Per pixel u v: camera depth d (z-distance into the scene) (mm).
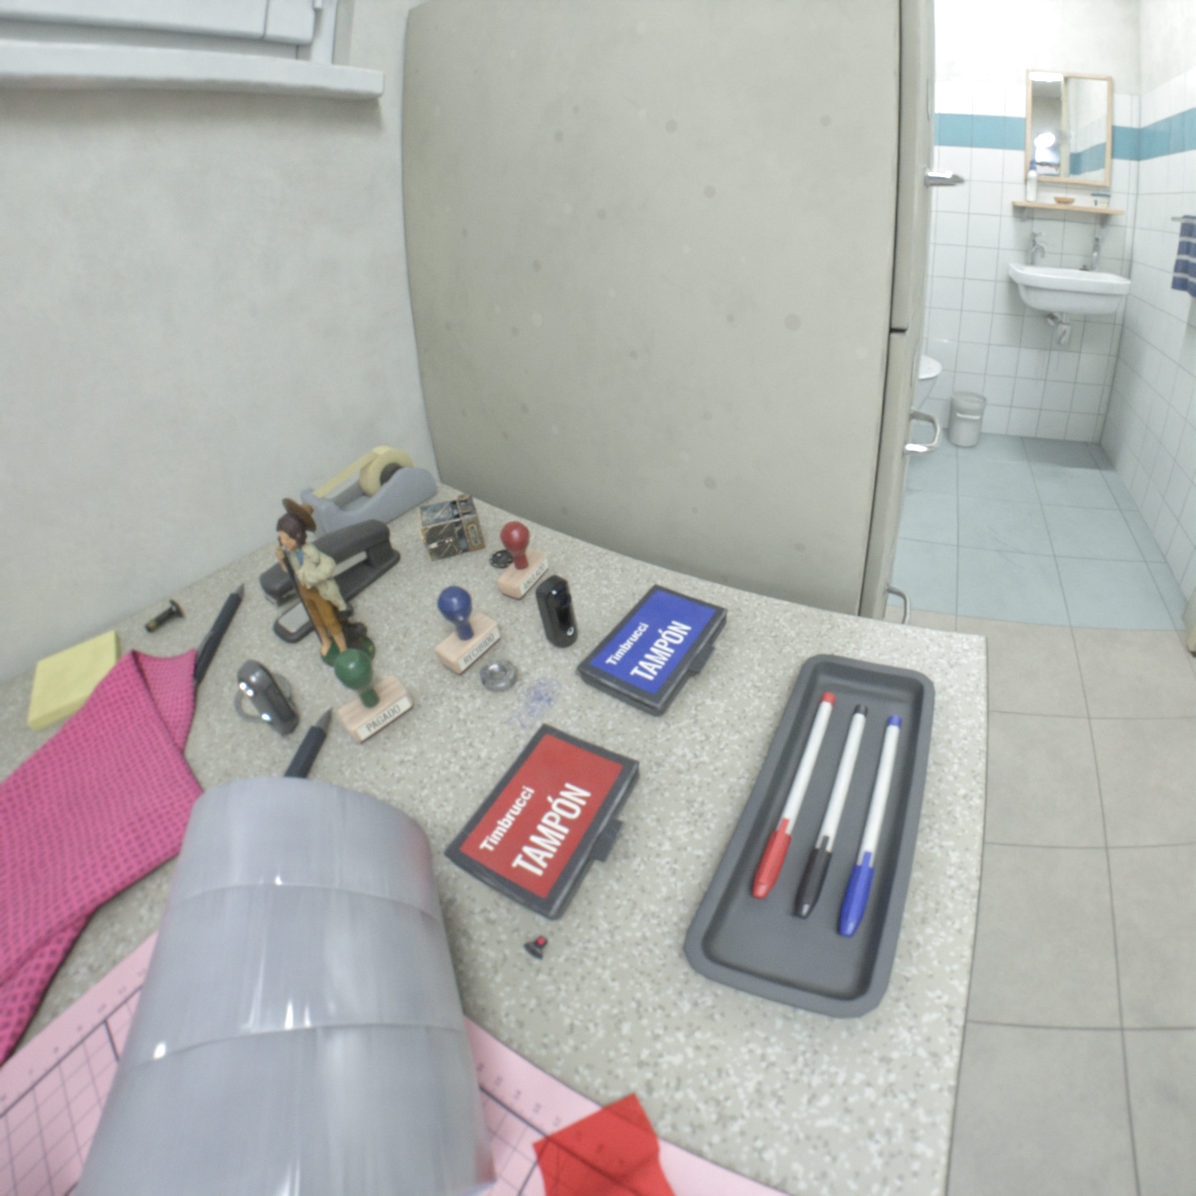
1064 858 542
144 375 262
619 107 418
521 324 500
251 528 359
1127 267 2046
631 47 404
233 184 339
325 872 81
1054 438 2293
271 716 184
